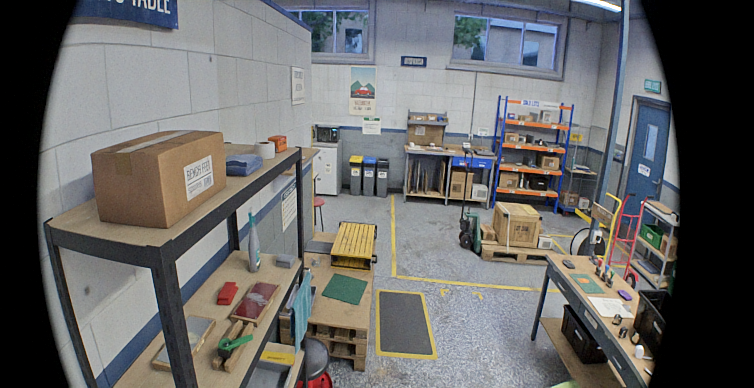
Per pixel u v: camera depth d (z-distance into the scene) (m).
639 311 1.629
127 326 0.936
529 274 3.876
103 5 0.717
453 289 3.552
